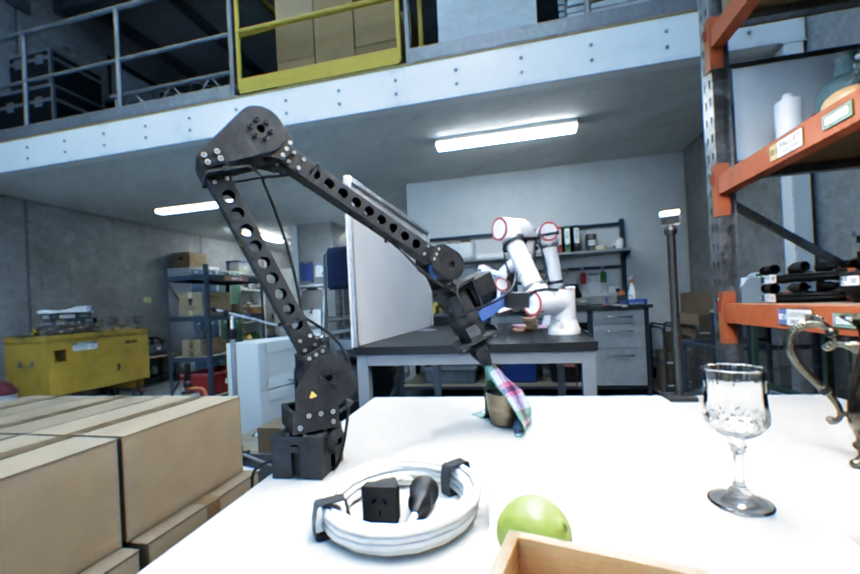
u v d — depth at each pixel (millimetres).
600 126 3429
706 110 1707
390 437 786
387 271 2206
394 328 2274
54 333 4065
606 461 620
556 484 552
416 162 4069
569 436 740
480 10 3168
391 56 2940
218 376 4181
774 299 1418
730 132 1646
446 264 769
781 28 2373
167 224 6212
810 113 1650
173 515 1040
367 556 413
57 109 4115
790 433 699
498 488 549
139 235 6018
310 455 606
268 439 2375
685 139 3819
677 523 444
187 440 1098
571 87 2769
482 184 4559
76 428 1010
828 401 879
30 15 4766
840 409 596
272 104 3129
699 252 3872
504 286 2096
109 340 4562
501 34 2745
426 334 2275
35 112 4137
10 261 4468
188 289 6346
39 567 753
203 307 4082
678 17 2494
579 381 3753
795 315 1217
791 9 1491
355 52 3399
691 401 925
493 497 524
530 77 2695
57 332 4077
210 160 553
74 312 4271
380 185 4775
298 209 5704
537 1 5638
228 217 584
